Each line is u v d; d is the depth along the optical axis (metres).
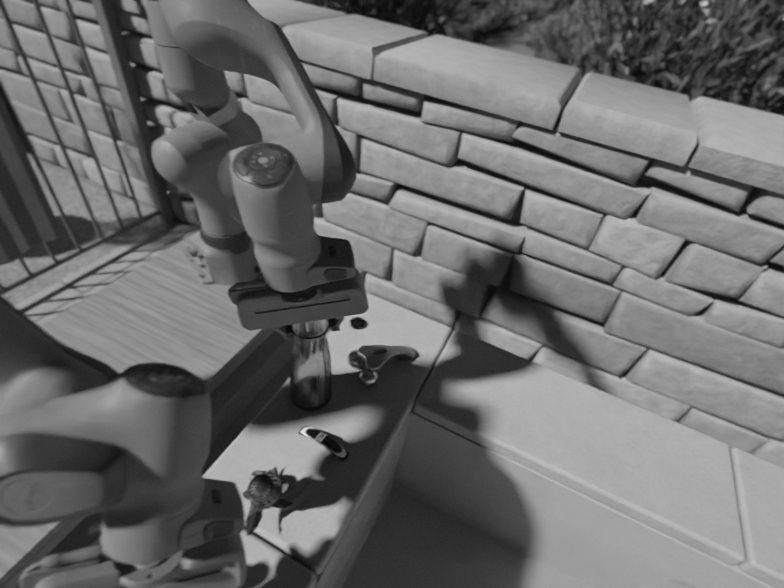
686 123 1.029
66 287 1.662
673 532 0.740
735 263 1.106
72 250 1.825
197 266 1.099
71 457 0.332
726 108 1.181
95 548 0.409
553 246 1.303
